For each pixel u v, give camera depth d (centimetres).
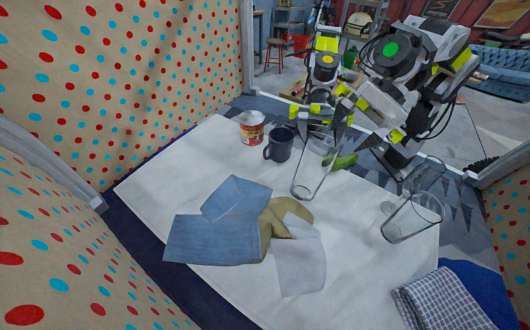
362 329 34.1
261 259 41.9
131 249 43.2
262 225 45.2
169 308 31.3
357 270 42.1
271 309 36.7
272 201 53.7
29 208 19.6
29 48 28.5
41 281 12.9
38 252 15.2
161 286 38.4
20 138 29.9
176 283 39.1
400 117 27.5
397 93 30.2
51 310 11.7
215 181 58.3
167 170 60.6
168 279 39.5
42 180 30.0
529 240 38.6
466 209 53.5
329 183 59.1
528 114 273.5
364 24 161.2
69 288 14.6
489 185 56.0
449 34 21.5
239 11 67.2
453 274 34.4
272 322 35.1
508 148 202.5
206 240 45.5
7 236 14.1
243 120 63.2
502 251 42.6
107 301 17.8
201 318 35.0
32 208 20.2
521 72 302.5
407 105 255.9
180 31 52.4
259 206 49.4
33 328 10.1
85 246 24.6
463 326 29.1
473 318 29.5
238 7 65.8
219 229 47.9
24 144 31.1
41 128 34.0
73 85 35.8
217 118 80.6
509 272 39.1
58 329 11.0
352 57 190.0
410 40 23.0
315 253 42.3
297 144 70.9
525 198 43.1
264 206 48.8
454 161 180.5
